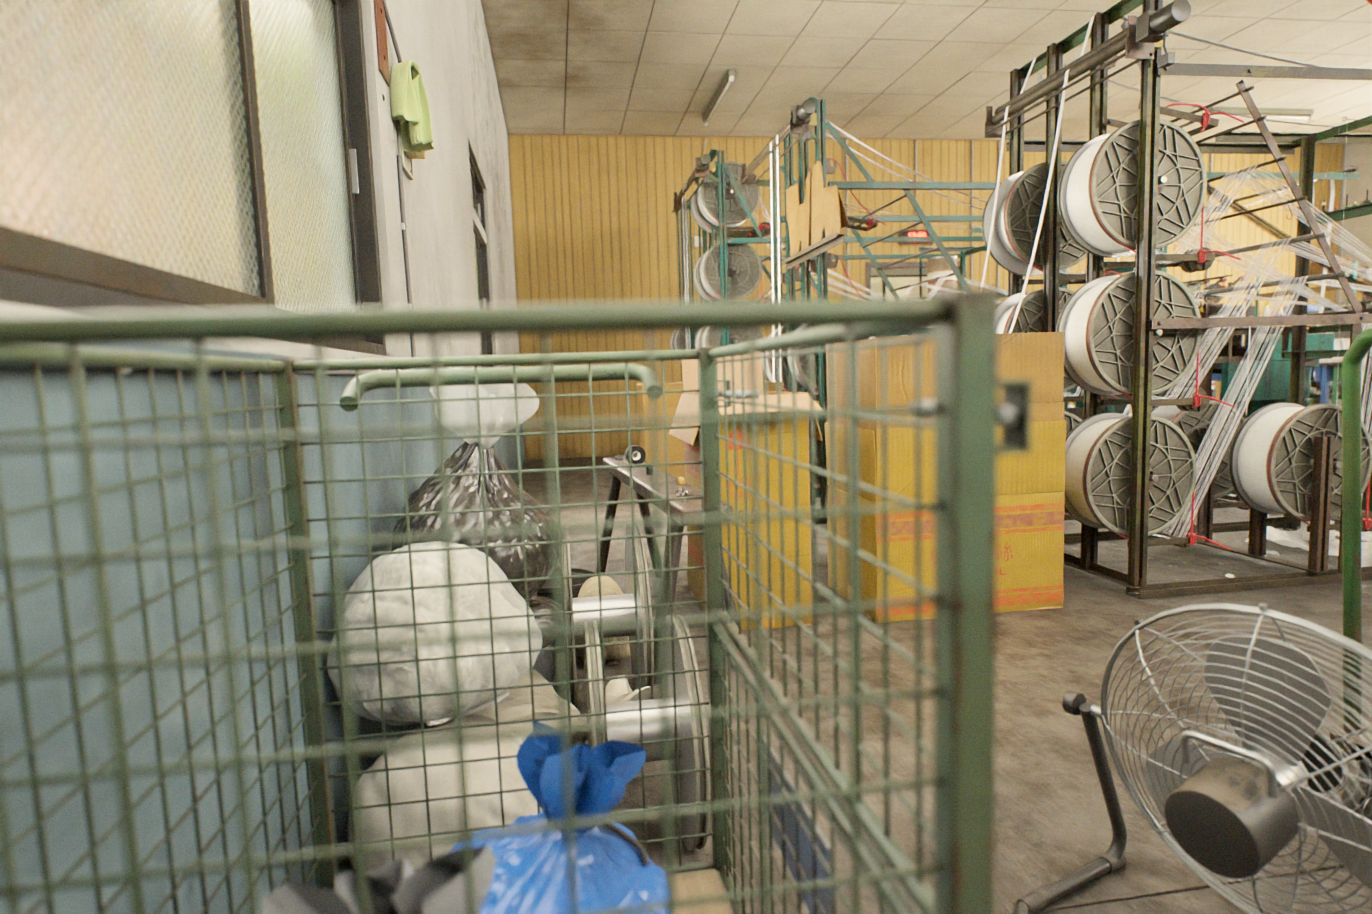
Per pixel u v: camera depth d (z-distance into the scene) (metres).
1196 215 2.868
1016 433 0.408
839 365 2.975
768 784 0.854
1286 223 9.949
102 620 0.349
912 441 2.667
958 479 0.396
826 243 4.189
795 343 0.688
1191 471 2.970
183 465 0.820
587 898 0.891
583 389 8.784
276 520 1.078
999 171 3.409
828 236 4.056
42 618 0.588
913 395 2.662
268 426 1.065
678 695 1.441
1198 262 2.903
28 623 0.573
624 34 6.058
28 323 0.330
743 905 1.026
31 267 0.640
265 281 1.164
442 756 1.181
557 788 0.901
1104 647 2.413
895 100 7.762
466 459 1.584
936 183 4.432
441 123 3.028
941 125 8.612
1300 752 1.024
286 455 1.005
